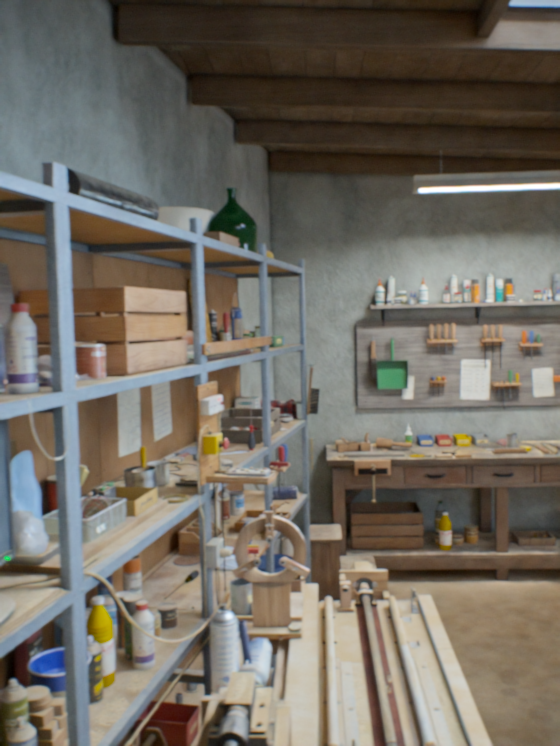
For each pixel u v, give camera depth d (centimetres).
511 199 547.1
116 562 195.2
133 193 226.1
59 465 170.7
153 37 295.8
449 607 468.2
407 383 553.7
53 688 194.5
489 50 292.1
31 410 156.2
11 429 221.8
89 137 278.0
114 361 214.7
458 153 531.5
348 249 555.4
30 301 219.4
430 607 259.3
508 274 550.8
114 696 214.6
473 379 554.2
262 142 463.6
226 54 348.9
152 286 328.1
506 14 288.6
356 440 564.8
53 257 167.4
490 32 284.2
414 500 565.7
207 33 294.7
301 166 546.9
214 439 258.8
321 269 557.4
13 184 150.5
